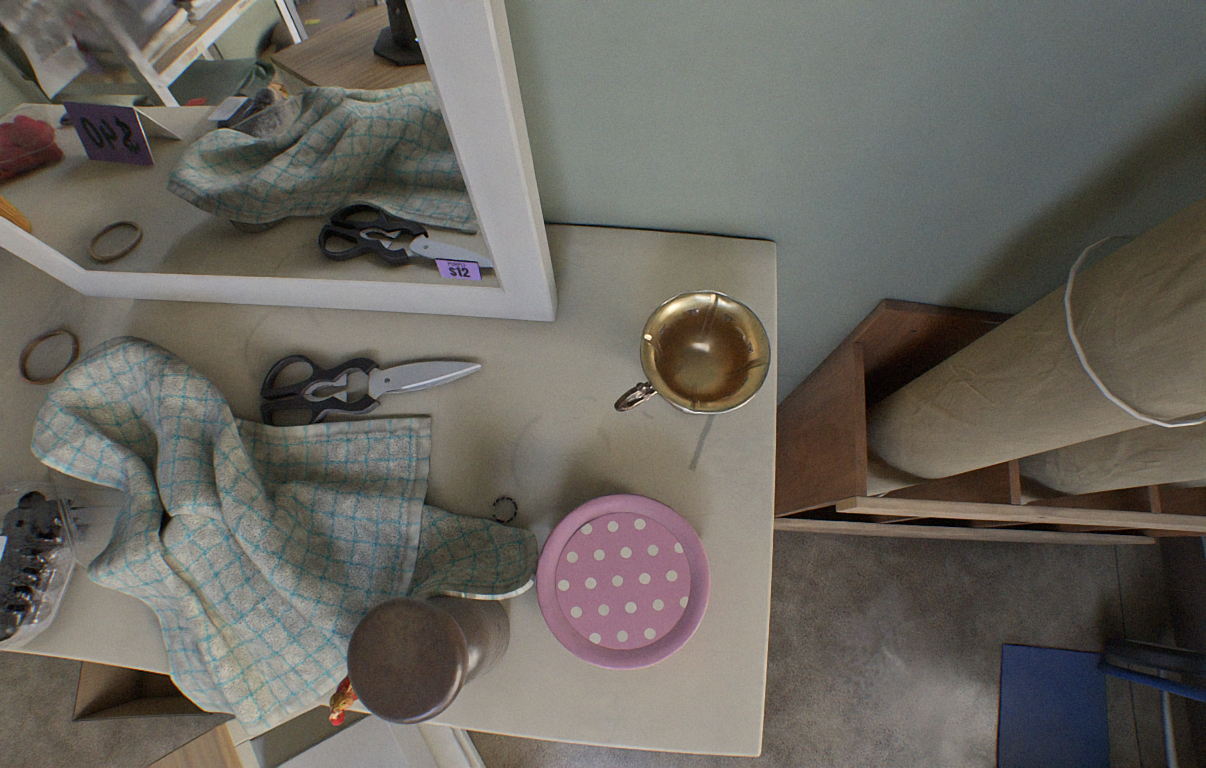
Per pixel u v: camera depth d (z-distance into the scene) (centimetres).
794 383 93.5
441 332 49.1
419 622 30.0
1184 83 28.9
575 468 45.7
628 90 35.7
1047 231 44.4
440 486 45.3
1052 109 32.0
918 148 37.5
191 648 39.9
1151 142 33.3
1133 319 31.5
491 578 39.5
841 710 112.5
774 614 118.5
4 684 113.8
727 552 43.7
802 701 113.2
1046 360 39.6
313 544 41.5
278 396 47.0
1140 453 51.2
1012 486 64.5
